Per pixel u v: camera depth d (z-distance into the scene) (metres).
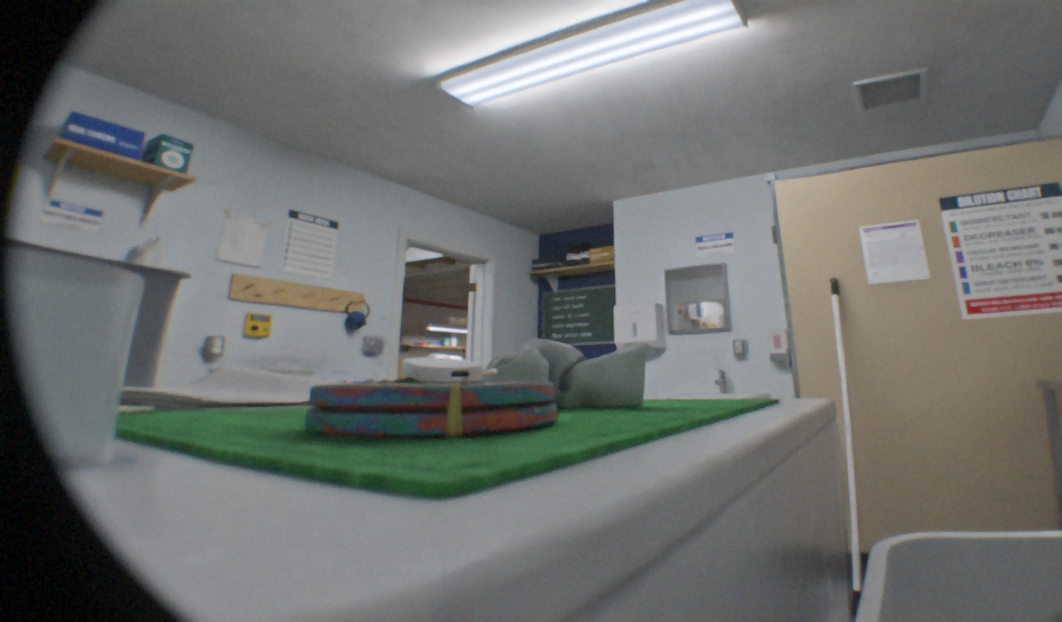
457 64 2.047
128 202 1.956
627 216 3.672
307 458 0.134
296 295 2.578
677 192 3.544
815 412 0.334
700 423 0.244
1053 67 2.058
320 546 0.071
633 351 0.355
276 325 2.480
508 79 2.079
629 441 0.180
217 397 0.346
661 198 3.588
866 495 1.820
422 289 9.850
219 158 2.332
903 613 0.239
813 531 0.274
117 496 0.086
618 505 0.104
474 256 3.840
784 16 1.798
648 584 0.105
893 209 2.021
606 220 4.227
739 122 2.612
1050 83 2.190
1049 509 1.554
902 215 2.001
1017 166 1.853
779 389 2.955
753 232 3.244
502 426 0.194
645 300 3.455
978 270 1.838
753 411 0.323
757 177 3.319
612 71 2.139
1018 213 1.817
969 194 1.908
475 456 0.142
